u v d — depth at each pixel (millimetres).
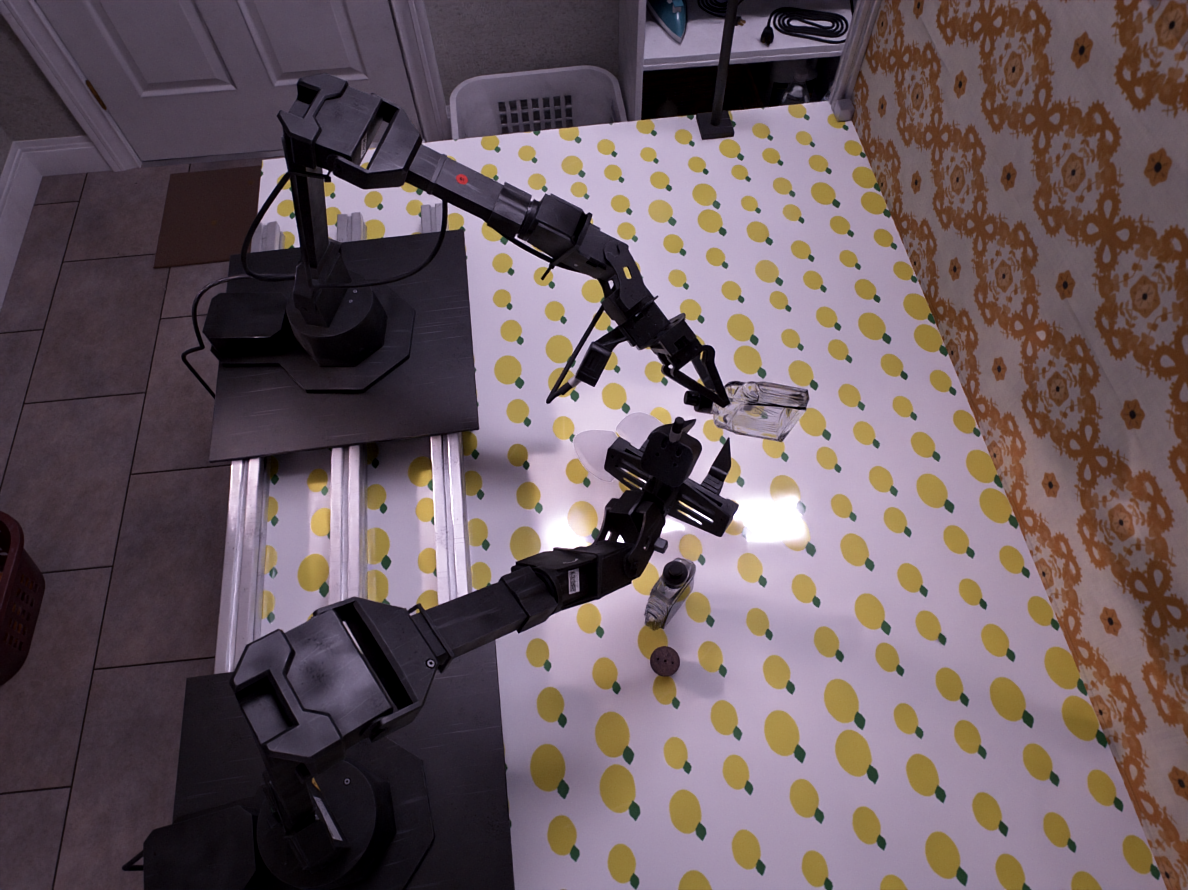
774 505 1114
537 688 1001
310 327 1108
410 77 2379
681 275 1307
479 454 1157
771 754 962
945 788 942
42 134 2431
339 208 1385
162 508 2002
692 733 974
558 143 1454
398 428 1125
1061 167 917
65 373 2196
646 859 911
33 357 2222
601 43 2357
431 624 622
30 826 1664
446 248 1279
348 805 823
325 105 814
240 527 1071
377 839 825
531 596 689
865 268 1310
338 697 546
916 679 1001
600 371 902
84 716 1769
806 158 1429
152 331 2259
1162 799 880
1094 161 862
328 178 831
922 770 951
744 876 901
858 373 1215
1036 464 1038
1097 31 833
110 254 2395
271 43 2253
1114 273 854
